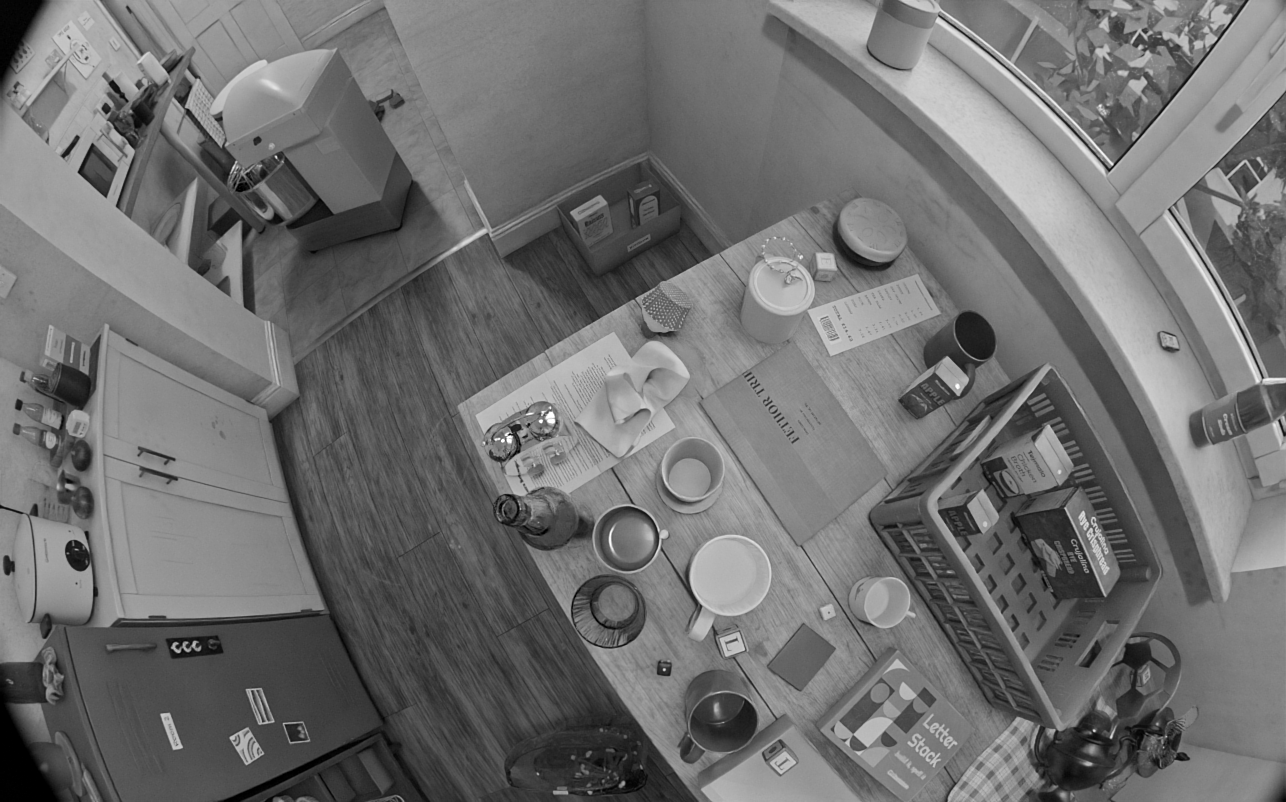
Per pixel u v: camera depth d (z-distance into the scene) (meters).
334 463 1.357
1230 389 0.356
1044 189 0.503
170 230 1.088
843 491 0.610
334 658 1.023
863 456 0.625
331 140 1.141
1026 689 0.385
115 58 0.749
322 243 1.588
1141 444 0.463
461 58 0.884
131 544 0.515
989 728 0.488
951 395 0.543
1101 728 0.414
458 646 1.188
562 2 0.893
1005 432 0.625
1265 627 0.233
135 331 0.717
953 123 0.534
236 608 0.762
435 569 1.260
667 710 0.523
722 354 0.677
